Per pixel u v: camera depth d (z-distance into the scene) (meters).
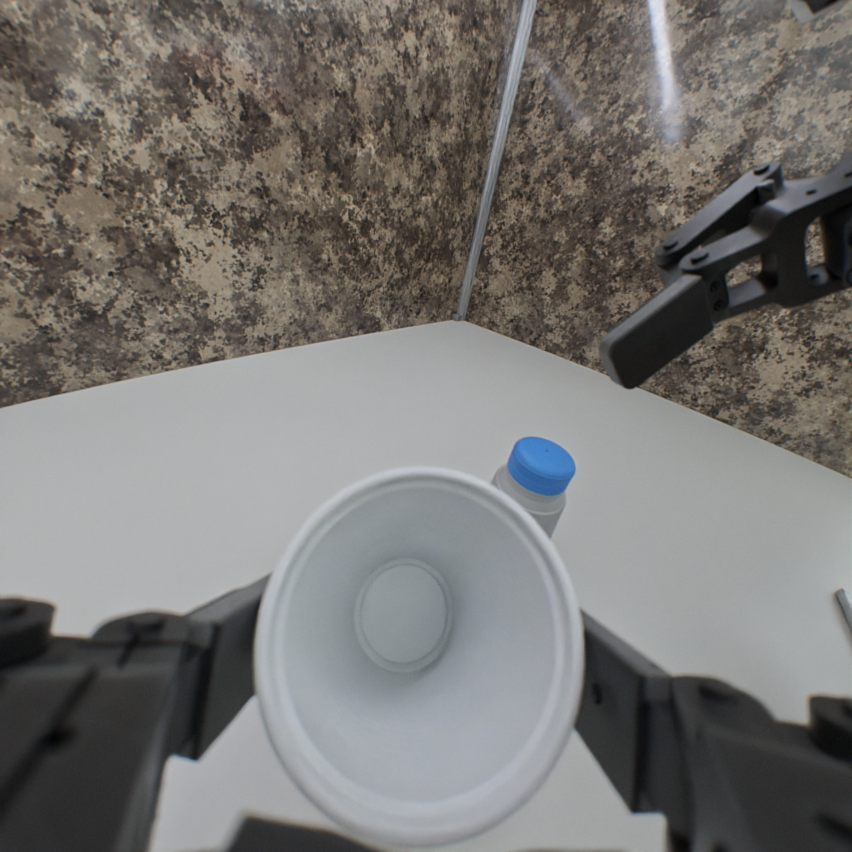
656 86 0.459
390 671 0.117
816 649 0.201
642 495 0.330
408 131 0.478
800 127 0.376
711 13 0.386
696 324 0.097
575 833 0.116
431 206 0.594
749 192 0.099
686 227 0.110
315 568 0.076
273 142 0.350
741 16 0.369
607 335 0.100
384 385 0.446
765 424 0.516
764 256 0.090
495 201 0.696
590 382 0.609
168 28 0.236
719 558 0.268
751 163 0.423
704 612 0.219
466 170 0.619
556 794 0.127
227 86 0.291
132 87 0.240
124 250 0.294
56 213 0.242
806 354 0.454
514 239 0.699
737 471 0.410
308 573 0.072
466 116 0.550
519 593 0.084
